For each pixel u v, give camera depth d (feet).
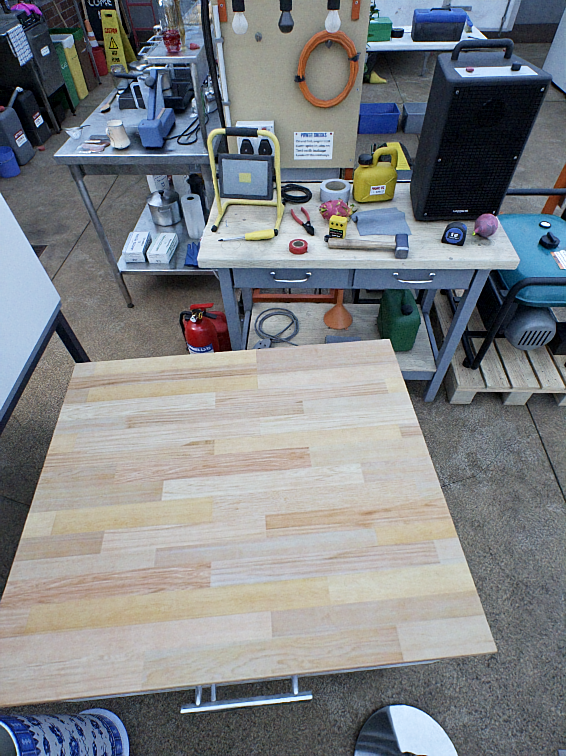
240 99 4.871
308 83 4.721
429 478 2.545
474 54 4.165
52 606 2.141
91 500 2.502
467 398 6.472
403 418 2.827
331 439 2.735
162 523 2.404
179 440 2.755
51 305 4.355
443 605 2.105
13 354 3.759
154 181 8.804
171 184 9.766
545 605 4.774
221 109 5.075
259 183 4.519
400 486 2.516
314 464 2.622
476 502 5.565
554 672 4.377
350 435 2.751
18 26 11.547
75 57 15.421
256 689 4.340
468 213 4.690
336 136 5.144
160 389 3.032
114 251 9.495
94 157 5.884
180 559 2.275
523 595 4.844
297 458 2.651
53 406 6.732
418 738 3.972
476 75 3.743
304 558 2.264
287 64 4.589
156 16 19.614
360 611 2.096
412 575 2.198
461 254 4.391
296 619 2.080
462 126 3.986
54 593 2.180
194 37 5.509
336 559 2.257
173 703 4.281
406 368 6.032
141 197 11.071
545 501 5.553
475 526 5.363
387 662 1.959
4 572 5.129
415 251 4.444
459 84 3.717
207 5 4.357
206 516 2.424
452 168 4.294
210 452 2.693
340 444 2.709
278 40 4.428
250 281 4.881
